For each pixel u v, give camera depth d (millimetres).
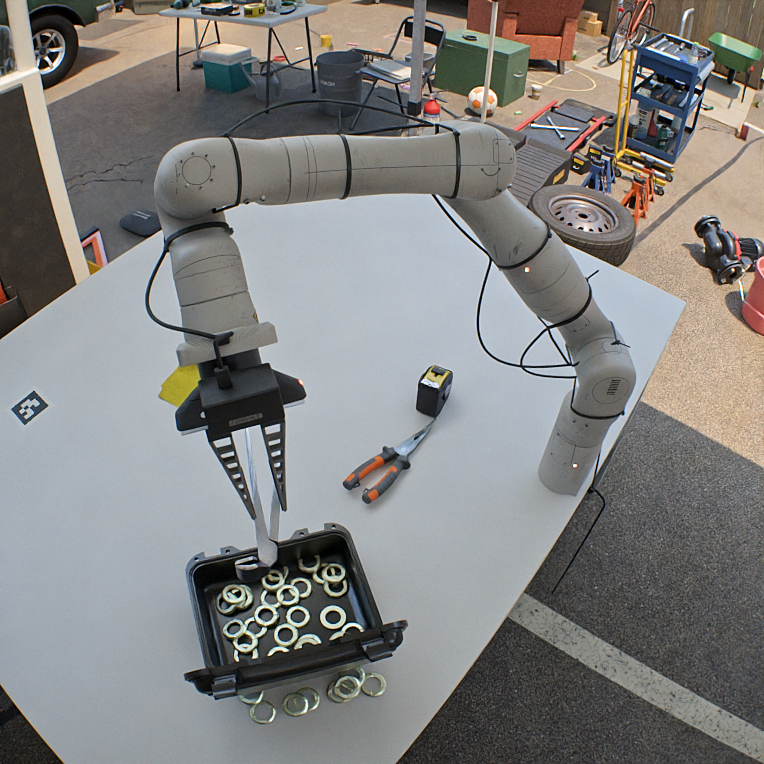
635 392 1298
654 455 2243
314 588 980
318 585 984
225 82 4506
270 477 1131
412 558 1028
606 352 903
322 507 1092
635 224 3040
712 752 1444
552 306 811
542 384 1307
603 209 3174
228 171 548
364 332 1399
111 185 3541
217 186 544
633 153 3835
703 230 3083
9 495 1063
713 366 2587
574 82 5048
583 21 6358
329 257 1587
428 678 882
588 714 1578
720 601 1811
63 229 1650
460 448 1188
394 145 616
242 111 4281
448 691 867
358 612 952
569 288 796
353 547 965
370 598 908
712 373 2556
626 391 914
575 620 1797
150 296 1473
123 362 1318
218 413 508
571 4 4605
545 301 806
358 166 608
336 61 4146
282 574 981
